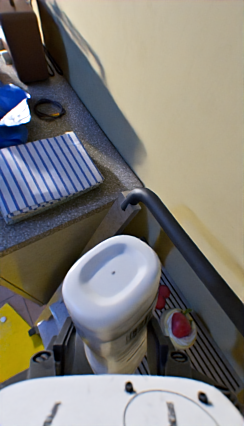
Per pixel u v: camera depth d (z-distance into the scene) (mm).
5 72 637
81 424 78
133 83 403
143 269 142
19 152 468
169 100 344
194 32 275
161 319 532
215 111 286
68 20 520
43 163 462
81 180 456
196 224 410
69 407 85
